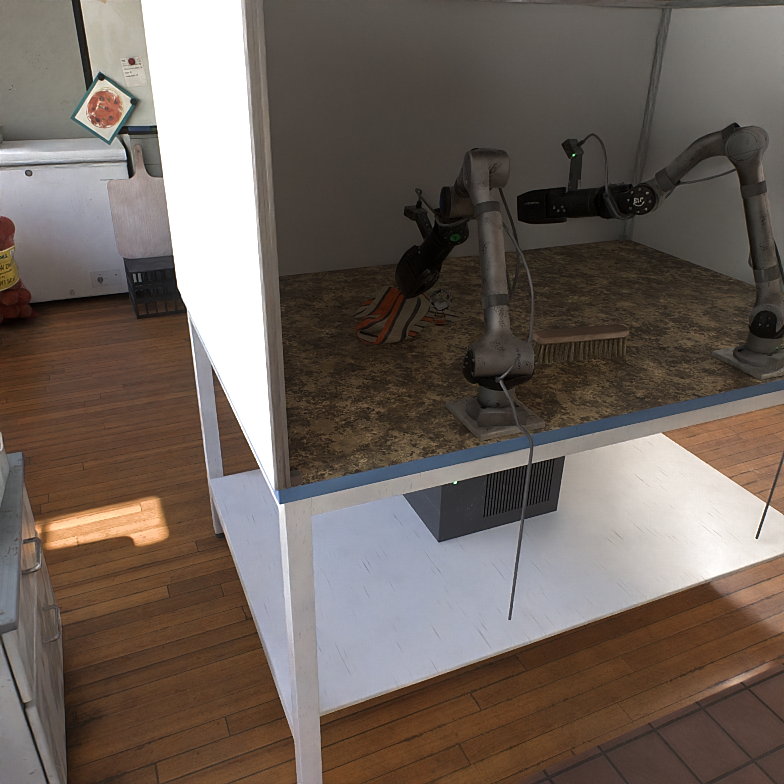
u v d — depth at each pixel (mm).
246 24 781
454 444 1200
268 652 1554
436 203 2105
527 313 1775
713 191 2086
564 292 1927
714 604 2031
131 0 3567
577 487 2139
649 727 1664
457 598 1708
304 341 1588
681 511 2039
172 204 1689
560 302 1853
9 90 4043
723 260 2094
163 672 1780
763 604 2035
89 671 1779
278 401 1009
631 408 1329
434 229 1574
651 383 1427
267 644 1569
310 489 1094
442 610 1671
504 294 1228
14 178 3744
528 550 1872
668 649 1878
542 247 2329
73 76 4141
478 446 1198
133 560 2153
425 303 1754
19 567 1260
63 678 1758
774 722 1683
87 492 2464
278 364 980
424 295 1790
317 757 1402
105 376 3286
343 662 1528
